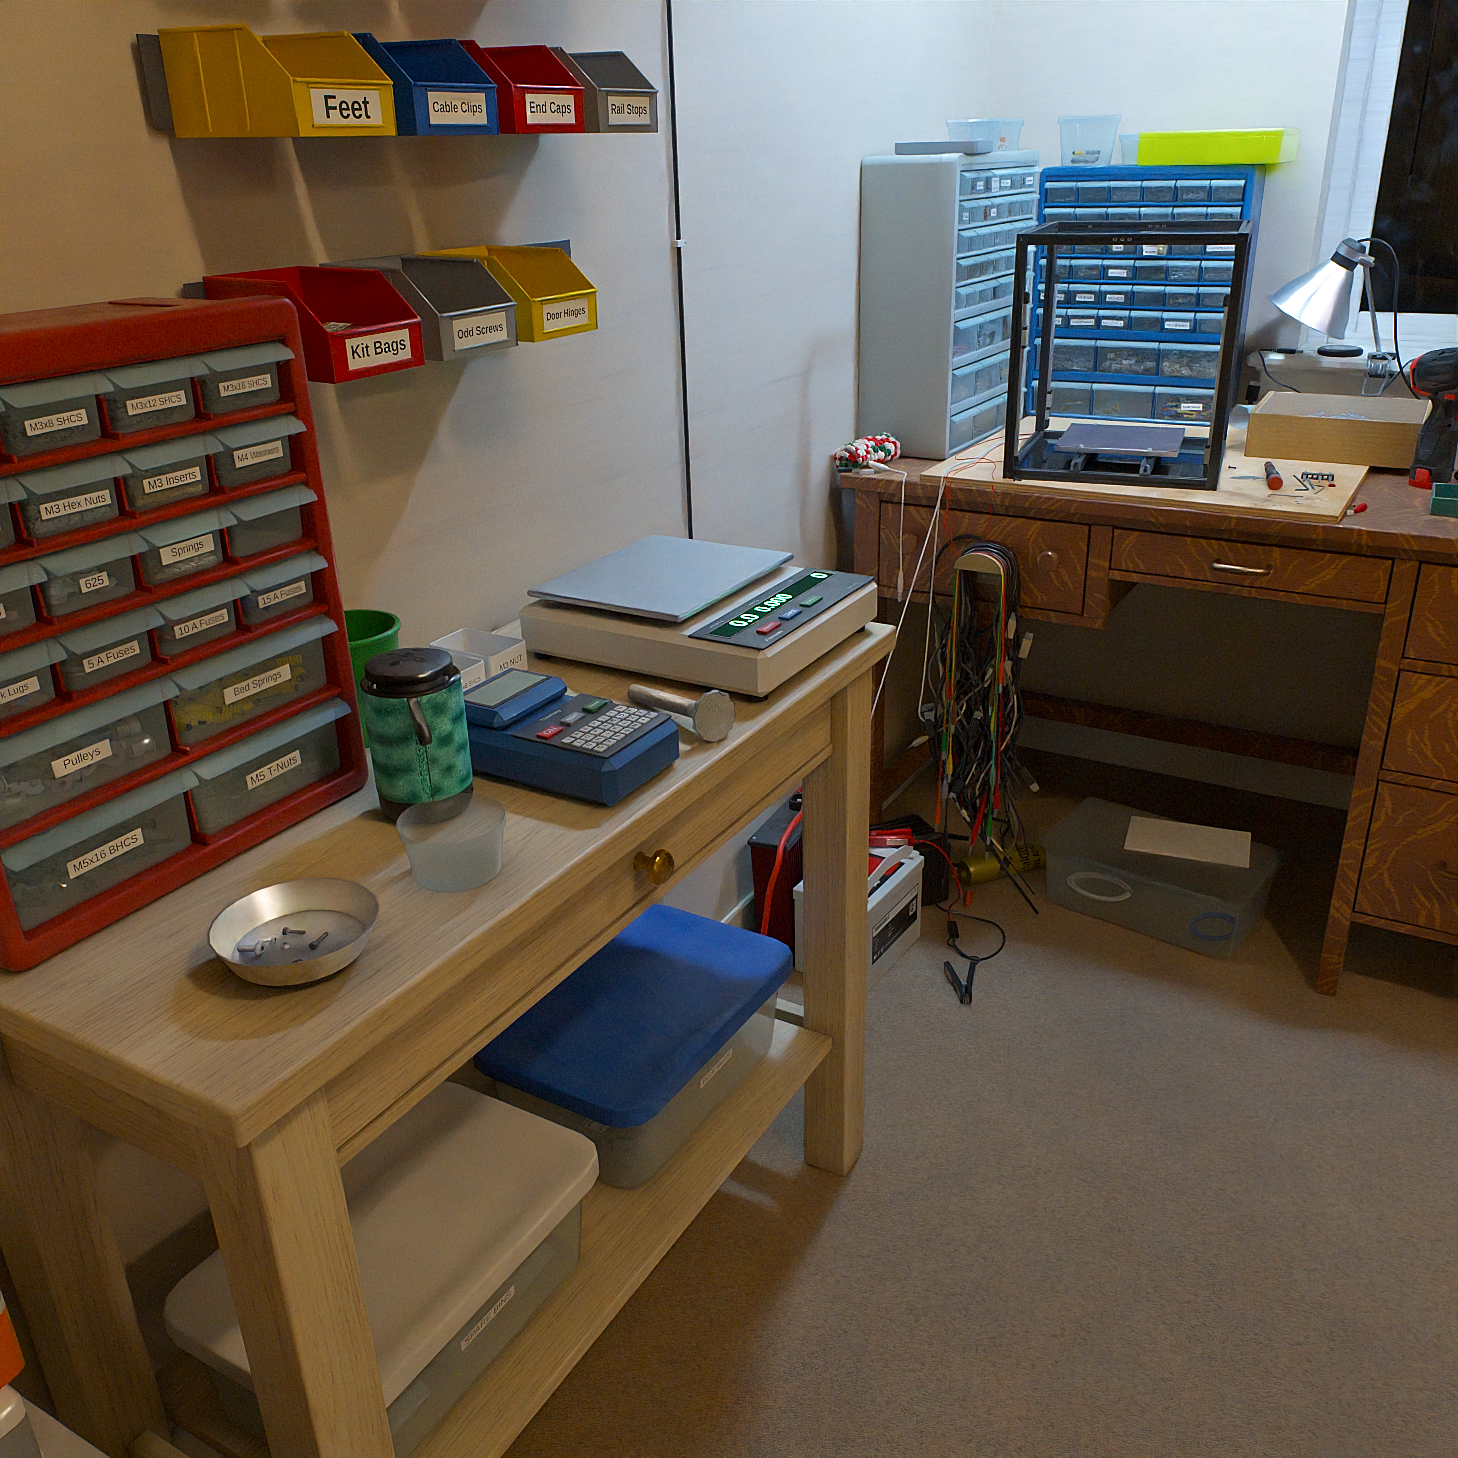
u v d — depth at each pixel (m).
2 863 0.845
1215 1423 1.373
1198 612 2.615
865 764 1.509
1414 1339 1.462
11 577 0.824
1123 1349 1.459
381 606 1.343
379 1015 0.833
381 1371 1.042
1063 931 2.230
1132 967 2.128
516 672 1.184
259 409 0.956
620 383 1.627
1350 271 2.134
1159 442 2.013
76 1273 1.056
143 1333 1.251
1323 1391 1.404
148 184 1.036
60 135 0.969
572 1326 1.237
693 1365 1.454
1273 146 2.101
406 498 1.345
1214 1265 1.564
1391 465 2.006
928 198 2.029
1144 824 2.308
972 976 2.089
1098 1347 1.463
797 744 1.390
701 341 1.767
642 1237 1.336
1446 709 1.802
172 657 0.941
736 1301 1.533
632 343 1.633
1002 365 2.422
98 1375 1.095
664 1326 1.503
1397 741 1.850
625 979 1.530
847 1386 1.425
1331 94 2.185
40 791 0.870
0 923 0.852
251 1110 0.753
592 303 1.312
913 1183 1.700
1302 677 2.559
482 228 1.367
